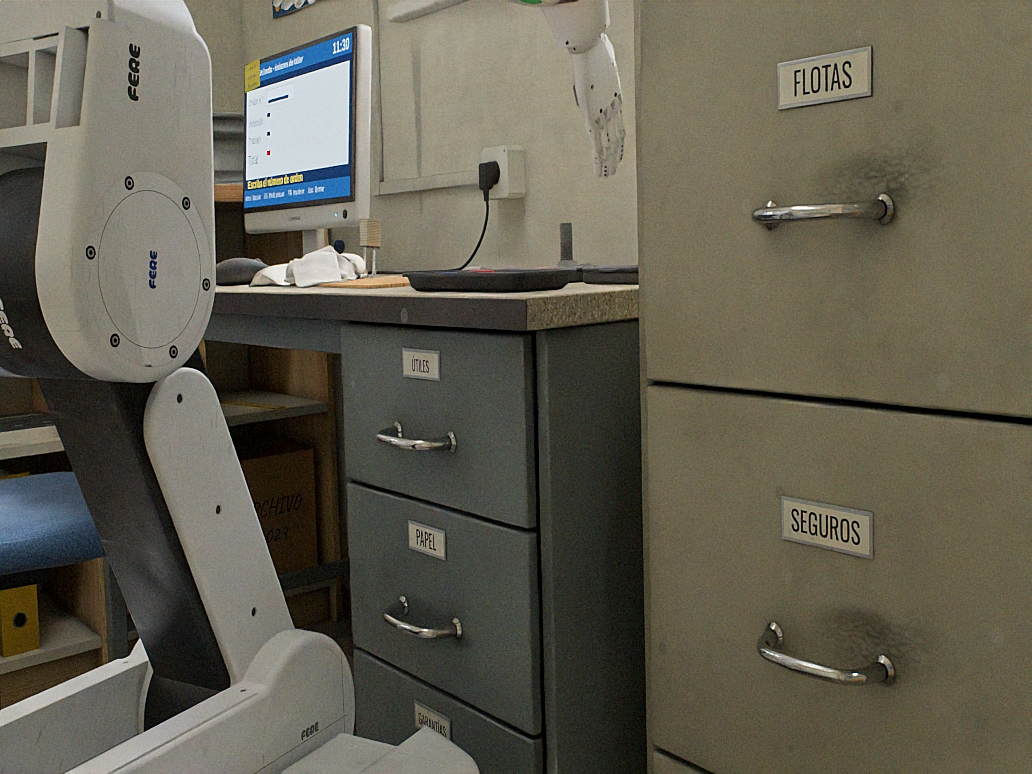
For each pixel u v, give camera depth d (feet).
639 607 3.853
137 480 3.123
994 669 2.611
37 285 2.763
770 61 3.008
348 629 8.824
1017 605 2.556
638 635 3.855
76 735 3.345
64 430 3.191
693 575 3.358
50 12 2.909
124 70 2.824
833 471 2.933
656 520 3.468
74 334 2.756
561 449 3.576
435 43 7.579
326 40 6.910
